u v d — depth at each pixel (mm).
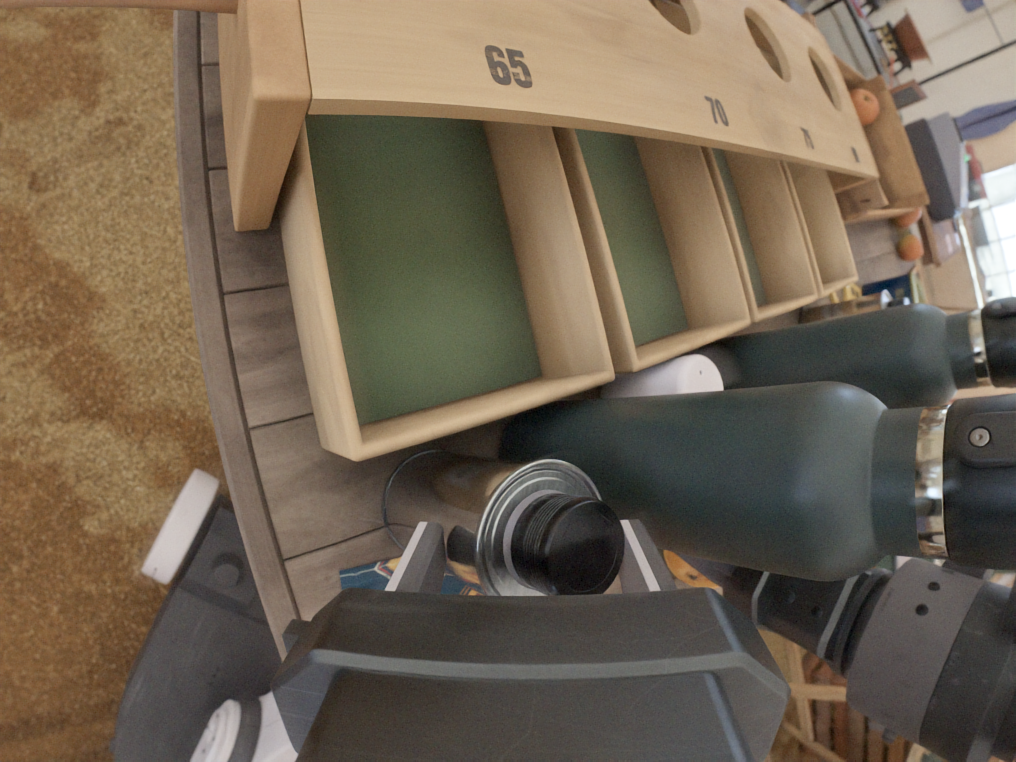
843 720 1458
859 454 117
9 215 698
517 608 99
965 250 2676
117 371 767
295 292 220
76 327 741
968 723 106
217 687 604
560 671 80
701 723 64
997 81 2230
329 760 62
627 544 146
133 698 536
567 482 173
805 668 1656
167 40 902
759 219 446
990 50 2133
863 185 516
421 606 101
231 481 202
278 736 457
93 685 616
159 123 874
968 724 106
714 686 72
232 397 210
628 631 88
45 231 732
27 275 705
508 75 172
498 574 151
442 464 212
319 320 183
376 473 237
